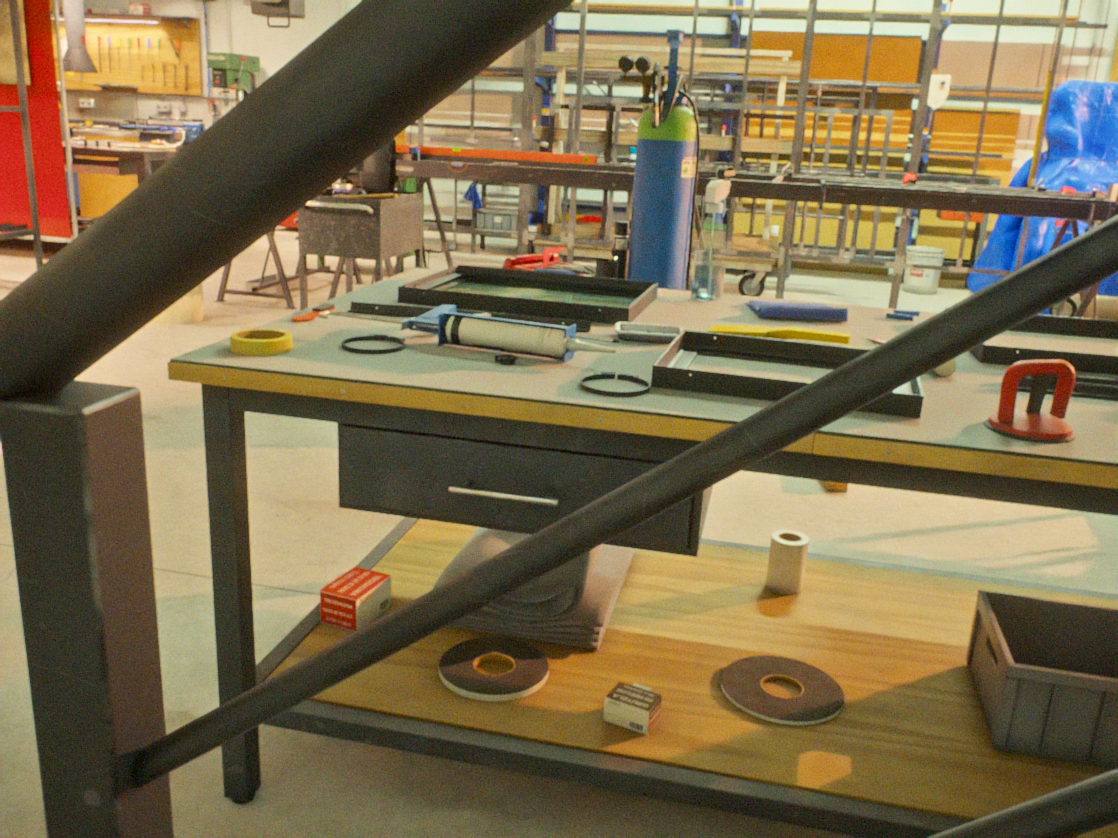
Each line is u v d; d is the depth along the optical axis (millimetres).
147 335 5423
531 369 1629
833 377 335
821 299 7652
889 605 2265
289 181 348
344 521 3132
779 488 3608
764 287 7442
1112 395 1631
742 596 2273
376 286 2309
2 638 2368
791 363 1753
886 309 2345
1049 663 1973
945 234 8980
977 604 1968
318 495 3329
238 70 9673
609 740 1722
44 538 408
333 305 2020
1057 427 1387
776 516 3348
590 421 1448
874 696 1897
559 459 1512
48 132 6558
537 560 374
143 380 4565
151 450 3671
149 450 3670
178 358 1586
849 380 331
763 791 1615
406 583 2254
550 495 1510
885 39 8654
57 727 435
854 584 2361
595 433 1489
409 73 325
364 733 1743
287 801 1865
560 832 1821
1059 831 356
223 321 5857
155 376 4640
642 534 1515
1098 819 352
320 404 1580
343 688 1836
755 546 2554
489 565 383
